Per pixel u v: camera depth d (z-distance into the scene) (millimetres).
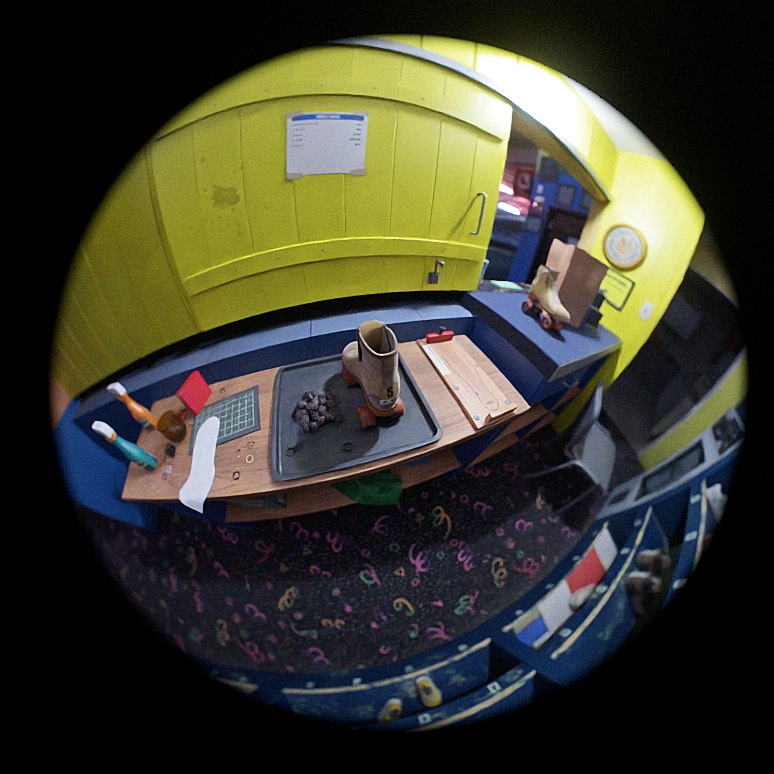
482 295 771
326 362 619
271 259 433
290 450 404
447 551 868
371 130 245
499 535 915
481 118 223
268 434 428
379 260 570
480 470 1245
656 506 371
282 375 565
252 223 337
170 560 418
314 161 277
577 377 700
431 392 566
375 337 370
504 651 254
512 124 270
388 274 618
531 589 612
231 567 596
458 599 649
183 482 281
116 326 235
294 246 435
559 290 604
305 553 794
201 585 418
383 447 434
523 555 796
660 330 1830
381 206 437
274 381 555
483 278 5034
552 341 553
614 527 621
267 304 531
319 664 291
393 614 591
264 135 164
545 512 983
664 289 391
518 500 1072
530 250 2158
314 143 235
